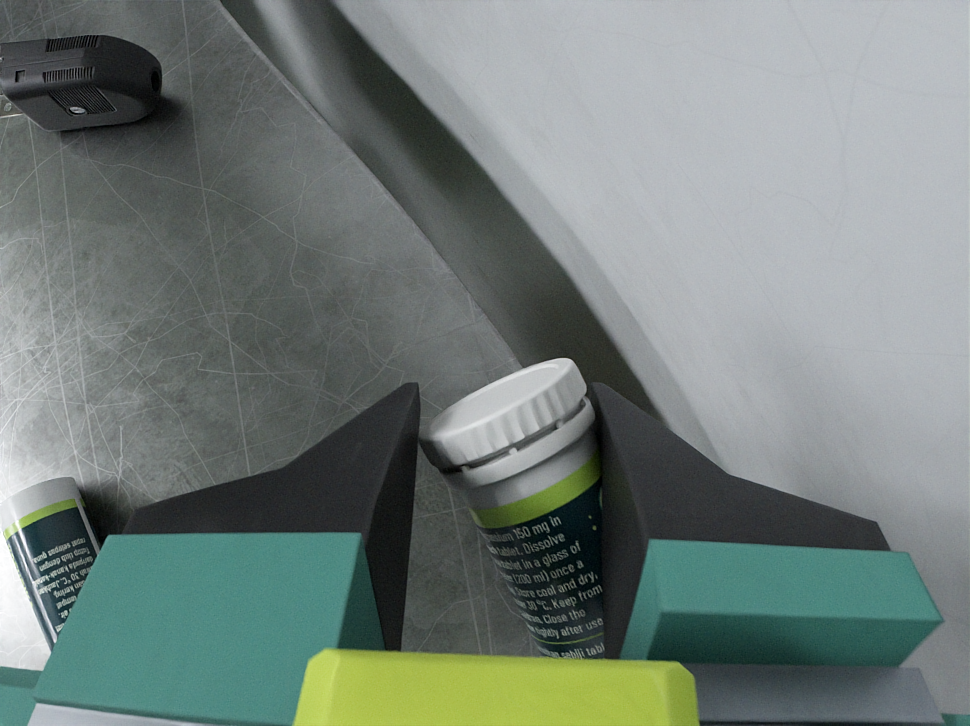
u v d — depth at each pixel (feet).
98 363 0.690
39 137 0.645
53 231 0.668
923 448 0.330
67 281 0.677
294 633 0.251
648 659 0.246
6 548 0.753
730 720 0.223
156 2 0.591
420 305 0.624
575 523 0.373
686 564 0.233
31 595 0.657
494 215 0.847
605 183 0.503
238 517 0.310
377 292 0.629
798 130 0.286
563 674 0.173
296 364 0.657
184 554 0.290
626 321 0.688
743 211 0.358
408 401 0.403
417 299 0.624
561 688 0.171
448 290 0.616
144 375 0.685
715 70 0.307
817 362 0.384
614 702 0.164
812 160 0.288
